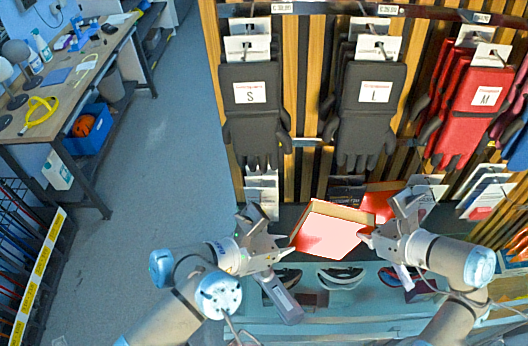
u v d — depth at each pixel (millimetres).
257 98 527
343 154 629
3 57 1577
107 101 2838
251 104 539
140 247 2093
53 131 1569
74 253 2069
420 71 707
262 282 865
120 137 2829
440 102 601
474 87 485
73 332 1705
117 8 2582
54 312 1784
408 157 938
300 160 965
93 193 2051
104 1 2523
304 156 918
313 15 600
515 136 613
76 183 2230
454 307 444
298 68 722
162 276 447
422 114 679
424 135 624
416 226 530
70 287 1902
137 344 351
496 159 896
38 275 1708
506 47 451
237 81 505
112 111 2747
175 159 2609
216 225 2186
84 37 2291
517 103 596
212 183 2427
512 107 631
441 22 587
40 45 1998
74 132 2375
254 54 497
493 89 482
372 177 982
